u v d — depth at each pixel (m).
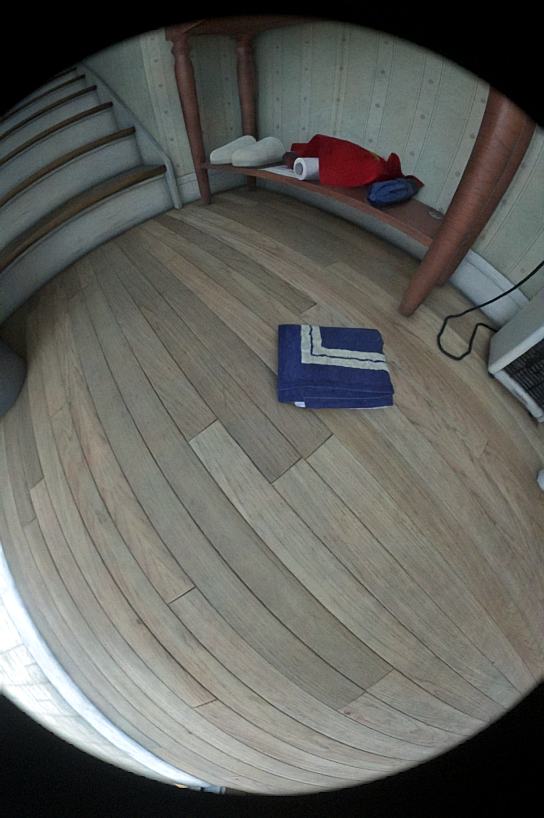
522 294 0.299
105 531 0.257
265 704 0.152
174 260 0.489
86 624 0.191
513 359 0.270
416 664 0.160
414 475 0.281
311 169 0.313
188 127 0.360
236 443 0.308
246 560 0.248
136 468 0.294
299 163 0.309
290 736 0.114
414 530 0.251
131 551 0.247
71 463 0.295
